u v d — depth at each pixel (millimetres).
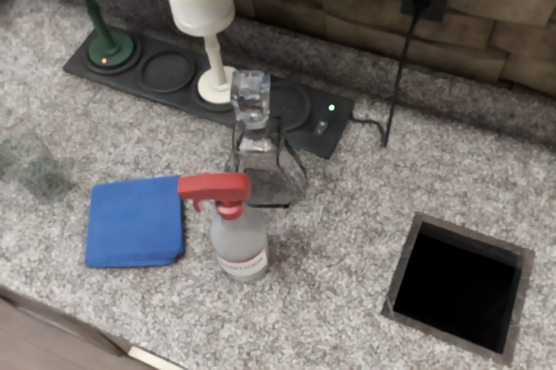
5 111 1081
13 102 1092
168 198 939
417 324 826
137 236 906
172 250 889
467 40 917
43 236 938
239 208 725
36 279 899
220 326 842
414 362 800
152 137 1031
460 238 910
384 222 915
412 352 807
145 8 1131
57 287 890
